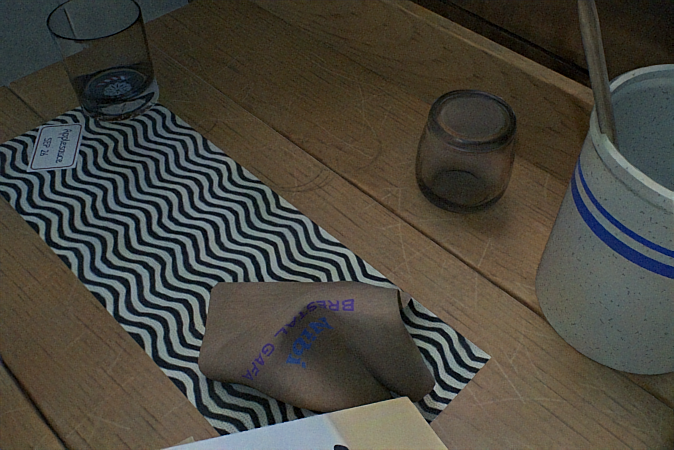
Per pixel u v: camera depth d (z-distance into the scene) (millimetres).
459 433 414
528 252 516
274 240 519
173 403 426
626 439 413
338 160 586
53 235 520
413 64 624
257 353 397
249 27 733
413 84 640
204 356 431
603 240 381
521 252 515
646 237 355
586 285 412
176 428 414
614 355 432
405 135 610
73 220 531
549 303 459
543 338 462
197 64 684
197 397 427
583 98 507
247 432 273
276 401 426
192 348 452
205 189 557
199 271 497
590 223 387
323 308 392
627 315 400
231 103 640
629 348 421
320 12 683
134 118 620
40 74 668
